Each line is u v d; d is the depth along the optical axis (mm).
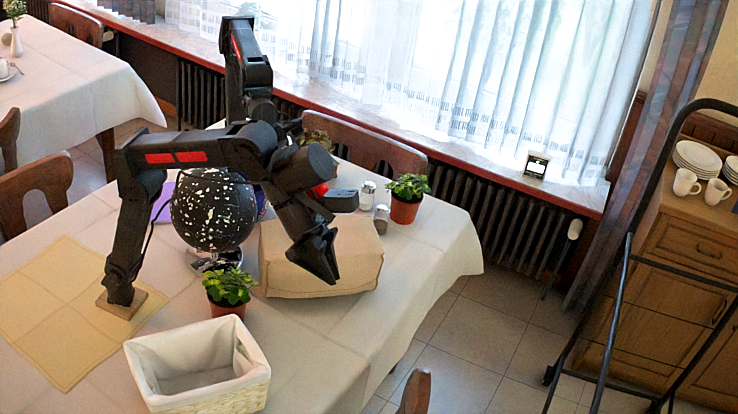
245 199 1239
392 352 1321
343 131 1929
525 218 2186
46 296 1135
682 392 1741
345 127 1924
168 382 986
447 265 1558
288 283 1188
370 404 1789
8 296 1102
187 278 1283
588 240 2259
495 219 2285
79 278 1211
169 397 831
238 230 1219
